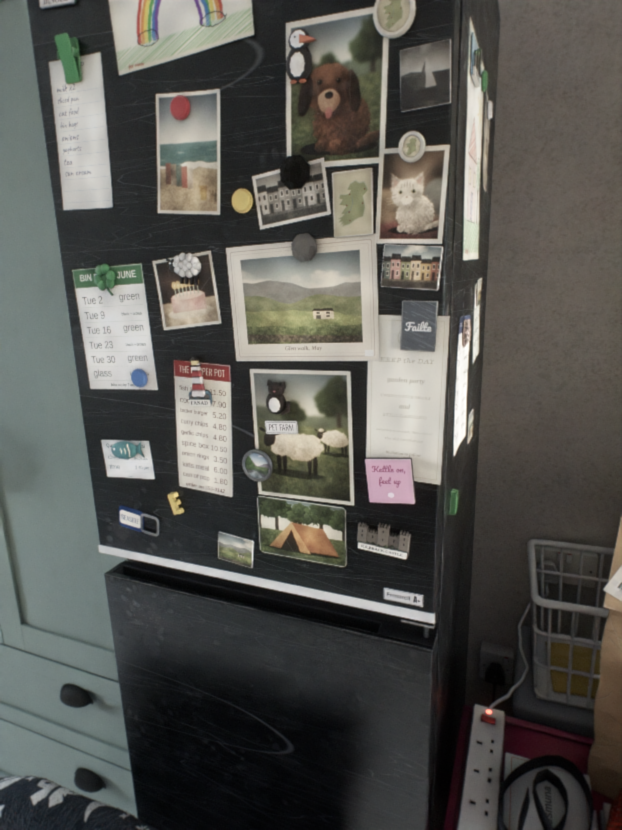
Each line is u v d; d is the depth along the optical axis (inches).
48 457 44.67
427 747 30.98
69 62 28.86
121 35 27.74
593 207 44.77
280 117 25.62
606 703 34.36
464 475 39.79
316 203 25.91
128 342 32.32
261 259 27.64
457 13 22.69
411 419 26.64
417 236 24.48
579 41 42.49
